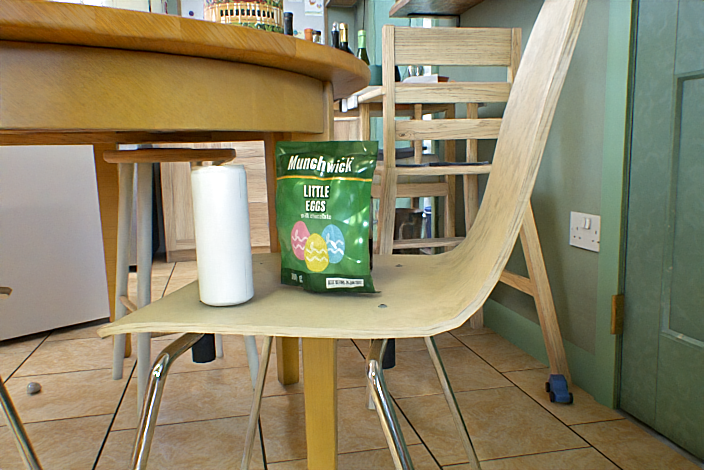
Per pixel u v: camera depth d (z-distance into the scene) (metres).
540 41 0.779
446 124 1.524
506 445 1.262
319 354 1.001
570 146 1.548
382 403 0.537
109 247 1.787
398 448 0.537
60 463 1.230
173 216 3.351
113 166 1.755
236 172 0.626
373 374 0.541
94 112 0.599
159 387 0.572
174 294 0.724
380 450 1.249
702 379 1.162
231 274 0.633
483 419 1.382
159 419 1.419
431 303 0.641
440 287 0.704
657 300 1.268
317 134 0.943
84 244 2.136
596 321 1.449
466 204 1.901
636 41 1.295
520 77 0.848
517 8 1.782
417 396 1.519
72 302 2.124
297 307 0.640
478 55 1.516
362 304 0.650
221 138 1.717
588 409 1.425
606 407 1.435
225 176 0.618
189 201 3.366
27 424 1.412
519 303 1.861
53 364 1.807
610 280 1.398
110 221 1.777
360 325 0.569
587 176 1.483
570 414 1.401
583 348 1.539
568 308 1.596
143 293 1.421
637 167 1.307
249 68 0.725
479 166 1.575
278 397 1.527
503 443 1.270
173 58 0.645
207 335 0.664
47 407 1.502
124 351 1.677
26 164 1.979
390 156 1.498
